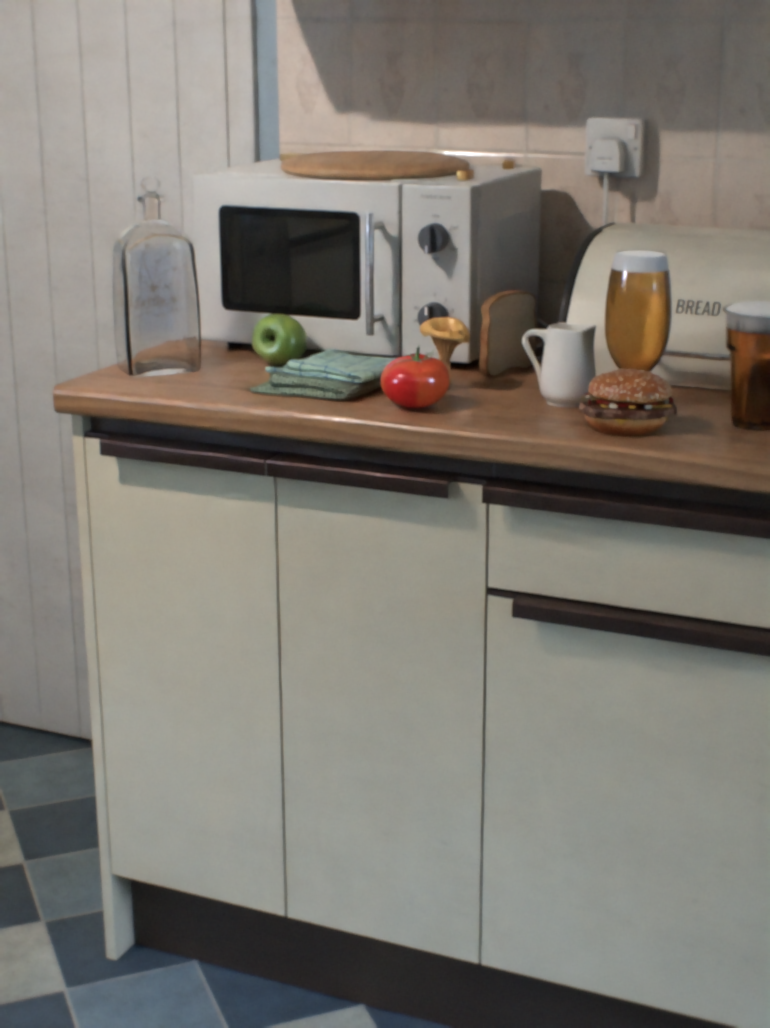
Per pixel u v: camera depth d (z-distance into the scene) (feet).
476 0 7.892
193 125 8.765
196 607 7.132
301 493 6.739
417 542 6.578
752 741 6.220
